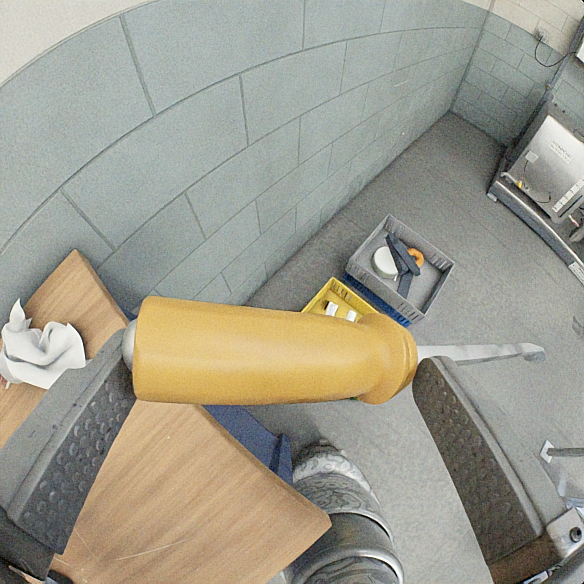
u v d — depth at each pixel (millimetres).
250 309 79
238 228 844
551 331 1248
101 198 401
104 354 68
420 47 856
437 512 907
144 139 395
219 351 66
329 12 439
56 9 123
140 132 379
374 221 1517
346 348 82
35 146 242
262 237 1013
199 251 758
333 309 1082
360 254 1283
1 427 260
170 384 61
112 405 63
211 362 64
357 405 1131
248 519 250
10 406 277
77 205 367
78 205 369
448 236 1493
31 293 370
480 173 1760
